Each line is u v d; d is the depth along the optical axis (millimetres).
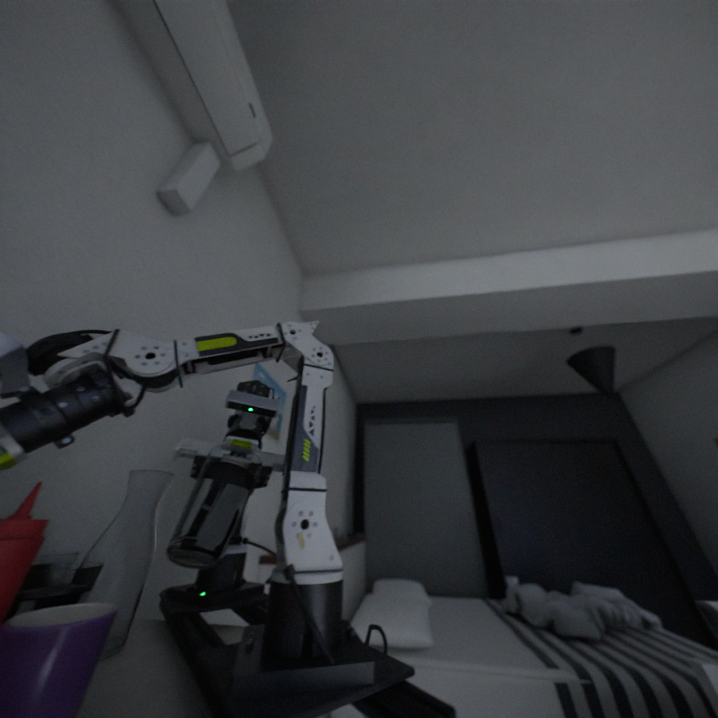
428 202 1552
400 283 1829
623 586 2371
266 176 1448
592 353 2255
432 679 1214
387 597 1757
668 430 3037
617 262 1641
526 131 1265
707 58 1060
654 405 3183
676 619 2225
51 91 533
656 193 1492
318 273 2010
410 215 1619
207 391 917
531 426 3625
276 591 315
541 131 1264
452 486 2975
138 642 437
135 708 286
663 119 1220
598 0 946
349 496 3220
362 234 1731
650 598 2309
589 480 2813
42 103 517
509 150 1330
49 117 526
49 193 519
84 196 579
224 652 323
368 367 3223
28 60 500
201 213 945
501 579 2556
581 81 1120
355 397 4009
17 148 477
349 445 3436
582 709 1106
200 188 853
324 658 279
